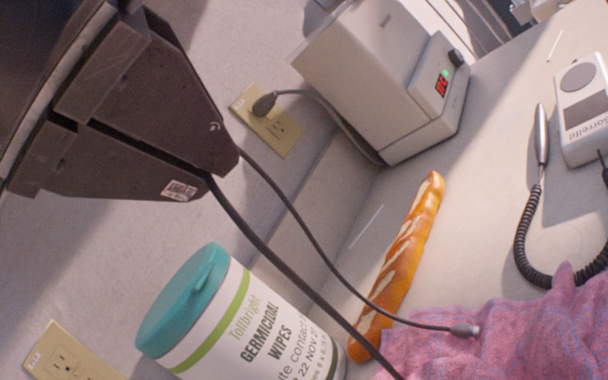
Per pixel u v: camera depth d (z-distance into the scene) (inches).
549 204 11.94
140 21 4.06
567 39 17.32
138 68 4.40
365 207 24.68
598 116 10.62
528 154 14.74
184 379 13.00
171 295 13.36
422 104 20.81
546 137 13.73
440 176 18.41
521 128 16.37
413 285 15.44
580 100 11.97
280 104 25.10
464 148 19.68
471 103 22.55
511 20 62.77
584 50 15.28
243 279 13.73
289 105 25.50
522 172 14.38
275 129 23.90
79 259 15.81
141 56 4.29
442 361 8.63
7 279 13.52
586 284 7.46
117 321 15.96
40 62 3.24
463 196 16.89
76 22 3.48
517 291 10.76
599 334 7.06
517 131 16.50
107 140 4.97
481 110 20.88
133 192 5.98
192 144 5.81
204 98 5.26
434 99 20.78
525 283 10.69
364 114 23.23
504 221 13.48
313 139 25.73
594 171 10.80
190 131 5.60
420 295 14.63
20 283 13.84
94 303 15.61
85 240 16.23
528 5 31.89
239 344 12.45
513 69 20.75
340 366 14.48
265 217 22.00
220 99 22.68
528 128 15.88
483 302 11.69
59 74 3.89
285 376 12.97
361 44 20.02
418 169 22.44
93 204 16.92
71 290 15.18
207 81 22.55
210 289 12.41
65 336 14.20
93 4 3.44
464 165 18.57
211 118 5.60
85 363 14.31
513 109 18.01
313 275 21.56
